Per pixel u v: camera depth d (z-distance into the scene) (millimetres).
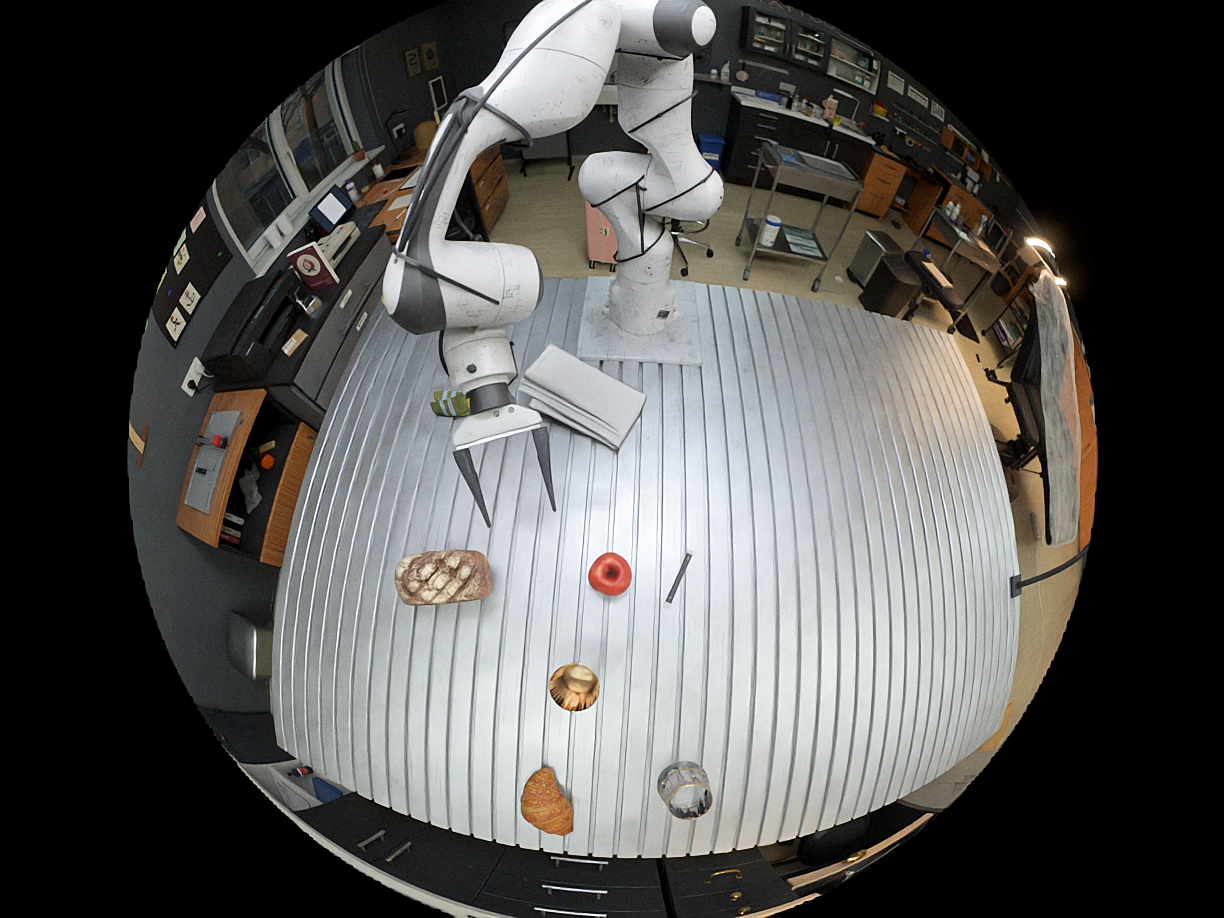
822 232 2567
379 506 676
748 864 607
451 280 303
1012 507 1543
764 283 2224
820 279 2140
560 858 651
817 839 644
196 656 677
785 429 733
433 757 477
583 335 816
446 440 728
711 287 907
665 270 679
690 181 475
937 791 665
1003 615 526
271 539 1021
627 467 701
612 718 521
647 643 573
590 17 167
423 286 289
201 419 919
